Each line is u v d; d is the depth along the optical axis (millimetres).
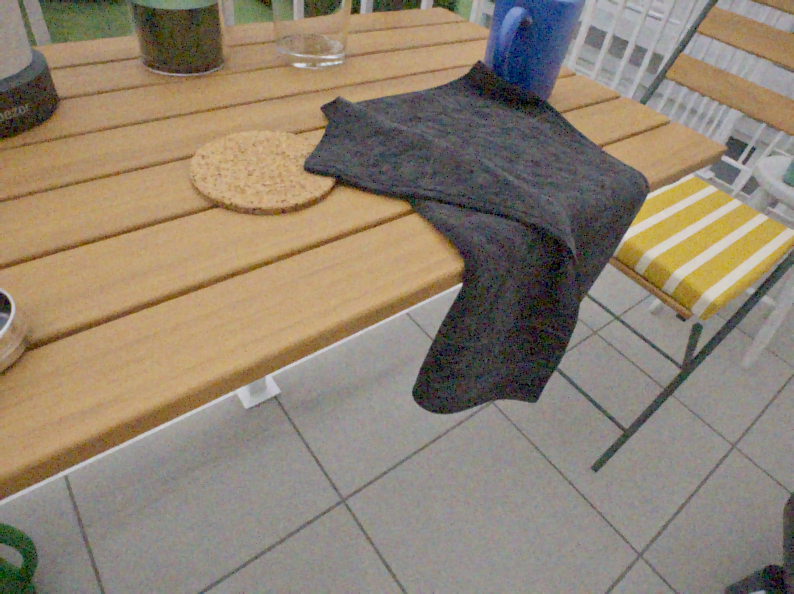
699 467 1060
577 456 1045
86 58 442
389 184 338
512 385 419
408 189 332
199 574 803
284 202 311
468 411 1094
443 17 668
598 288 1452
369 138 369
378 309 266
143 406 206
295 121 402
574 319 353
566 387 1175
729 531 962
